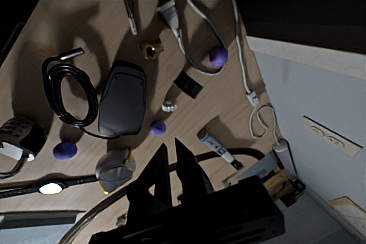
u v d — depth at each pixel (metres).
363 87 0.172
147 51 0.210
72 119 0.218
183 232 0.074
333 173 0.494
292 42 0.198
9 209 0.314
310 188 1.290
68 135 0.260
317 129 0.328
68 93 0.219
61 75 0.179
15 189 0.279
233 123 0.442
